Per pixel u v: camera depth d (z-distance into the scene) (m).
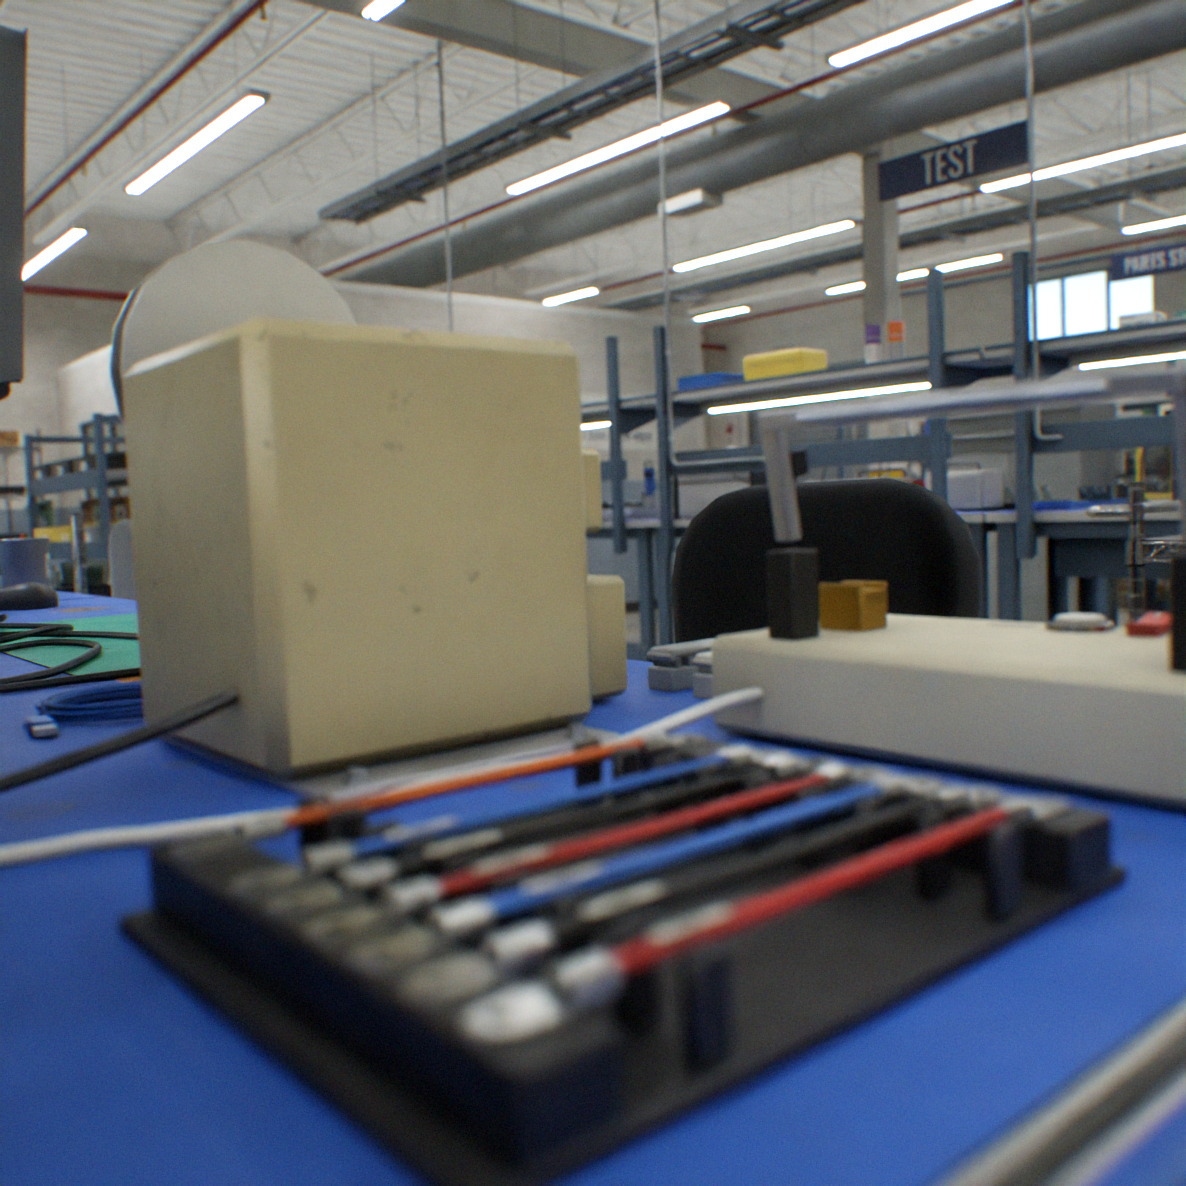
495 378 0.533
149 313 0.602
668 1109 0.206
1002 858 0.286
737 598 1.331
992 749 0.440
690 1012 0.216
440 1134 0.198
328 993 0.235
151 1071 0.236
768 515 1.289
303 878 0.283
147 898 0.348
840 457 4.600
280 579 0.467
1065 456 6.472
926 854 0.283
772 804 0.355
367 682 0.494
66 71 8.732
